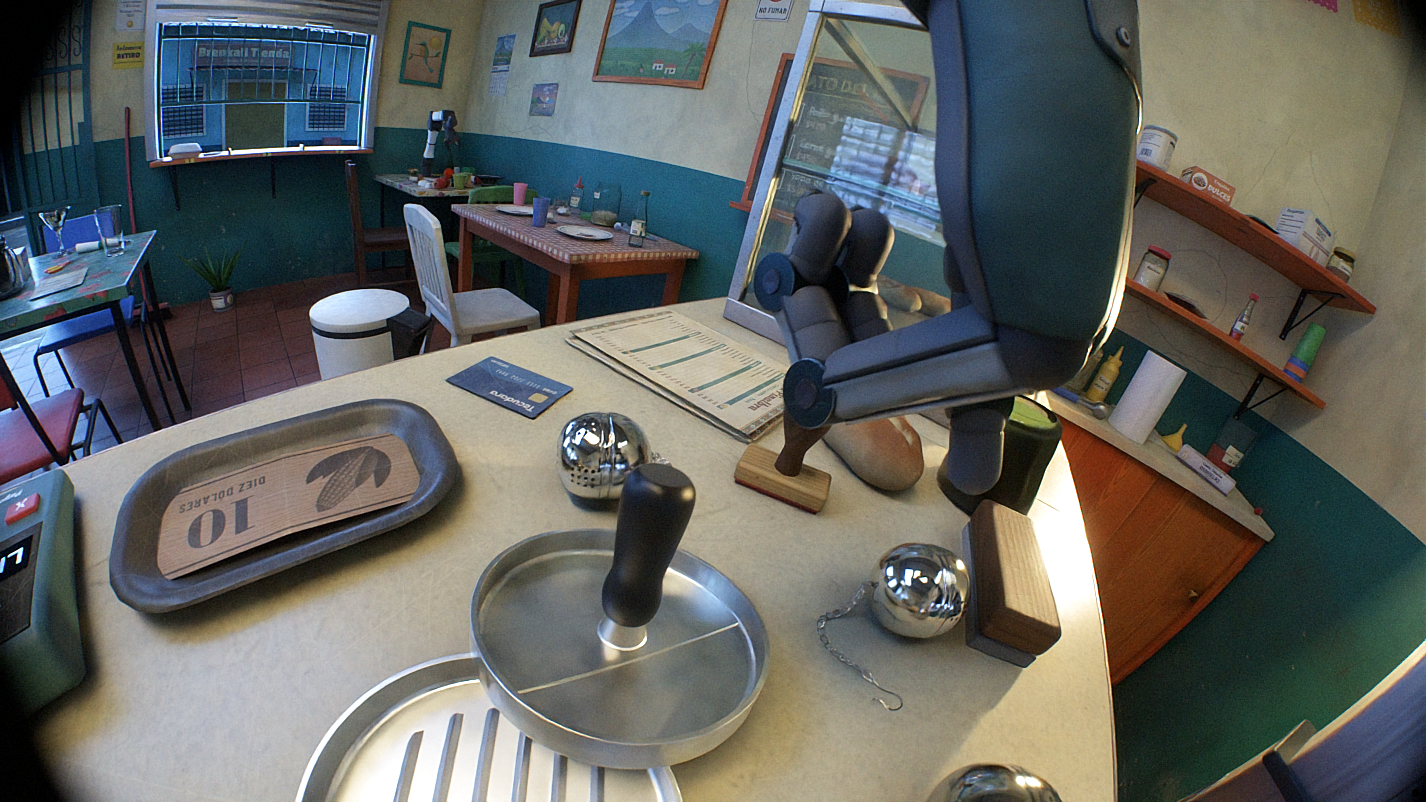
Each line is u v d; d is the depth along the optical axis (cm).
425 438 21.8
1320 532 53.9
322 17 144.7
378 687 10.2
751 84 153.1
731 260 184.3
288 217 197.4
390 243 203.5
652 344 42.6
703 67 159.4
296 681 10.1
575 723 11.0
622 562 13.7
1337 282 53.8
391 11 179.5
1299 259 59.7
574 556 19.1
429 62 222.3
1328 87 46.6
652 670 14.2
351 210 196.5
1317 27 40.9
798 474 28.1
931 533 29.0
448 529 18.8
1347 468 50.9
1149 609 96.2
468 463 23.1
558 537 18.4
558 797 10.5
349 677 11.3
